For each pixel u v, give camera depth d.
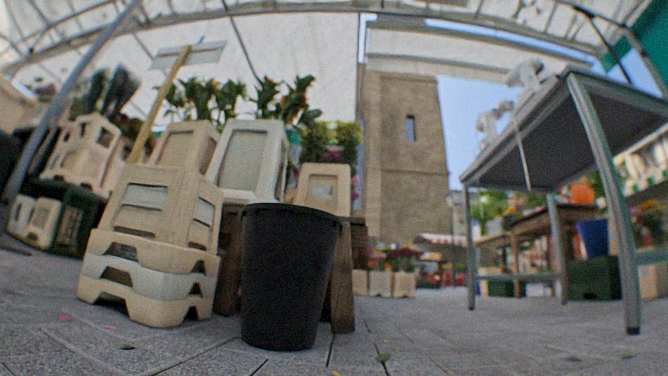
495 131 1.367
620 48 1.576
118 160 1.470
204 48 1.054
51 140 1.362
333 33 2.297
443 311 1.312
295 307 0.474
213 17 2.033
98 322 0.343
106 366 0.215
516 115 0.978
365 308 1.363
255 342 0.451
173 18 2.087
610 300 1.061
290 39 2.390
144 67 2.735
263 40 2.412
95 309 0.406
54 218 0.988
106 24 1.903
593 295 1.392
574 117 0.873
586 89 0.678
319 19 2.153
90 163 1.235
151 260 0.473
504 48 2.007
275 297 0.469
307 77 1.026
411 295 2.406
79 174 1.144
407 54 2.255
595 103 0.766
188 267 0.539
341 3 1.996
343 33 2.290
